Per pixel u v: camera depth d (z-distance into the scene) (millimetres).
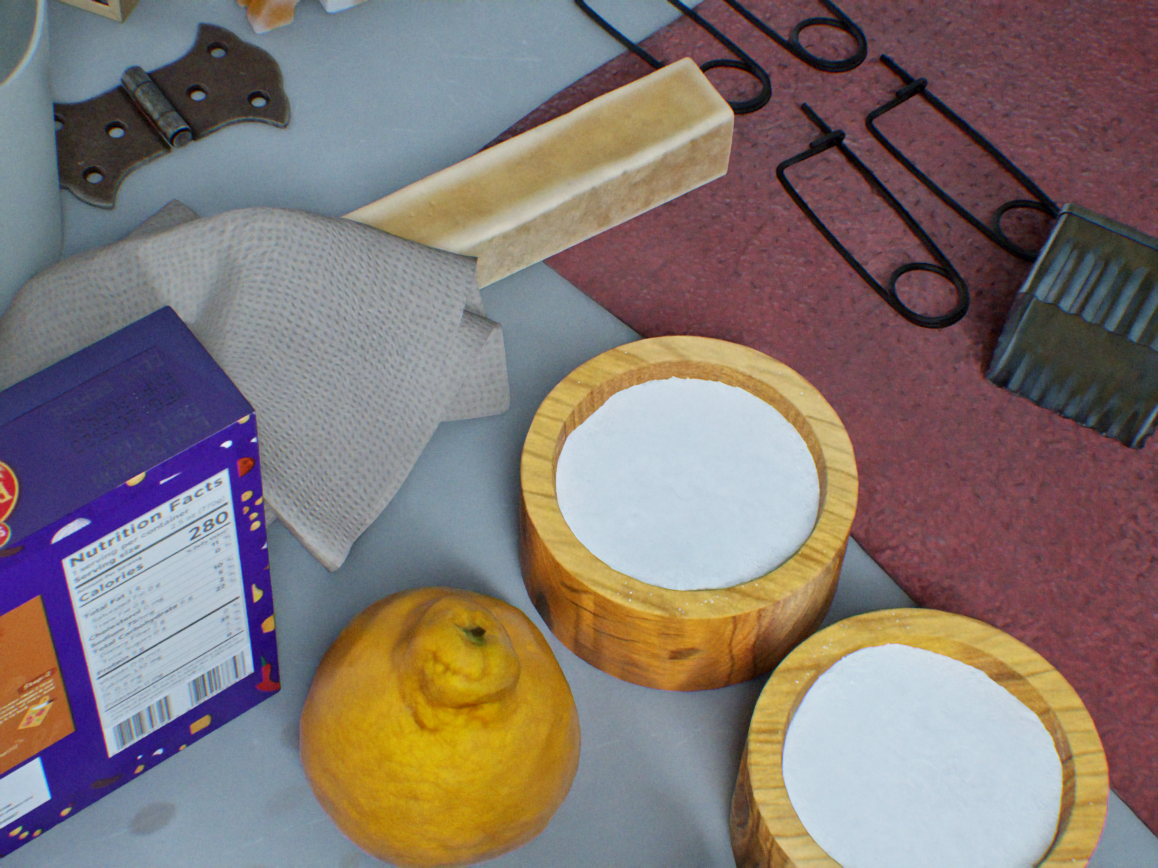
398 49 785
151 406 542
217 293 652
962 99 782
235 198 746
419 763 575
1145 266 677
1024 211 757
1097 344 722
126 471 532
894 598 676
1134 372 717
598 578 628
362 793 583
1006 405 714
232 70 773
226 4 792
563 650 661
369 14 793
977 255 746
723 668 646
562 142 728
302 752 601
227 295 648
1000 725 618
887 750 611
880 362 720
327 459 631
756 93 779
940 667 625
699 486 652
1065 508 694
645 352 668
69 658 568
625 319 724
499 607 600
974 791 607
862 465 698
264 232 655
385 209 714
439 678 568
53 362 675
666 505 649
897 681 621
